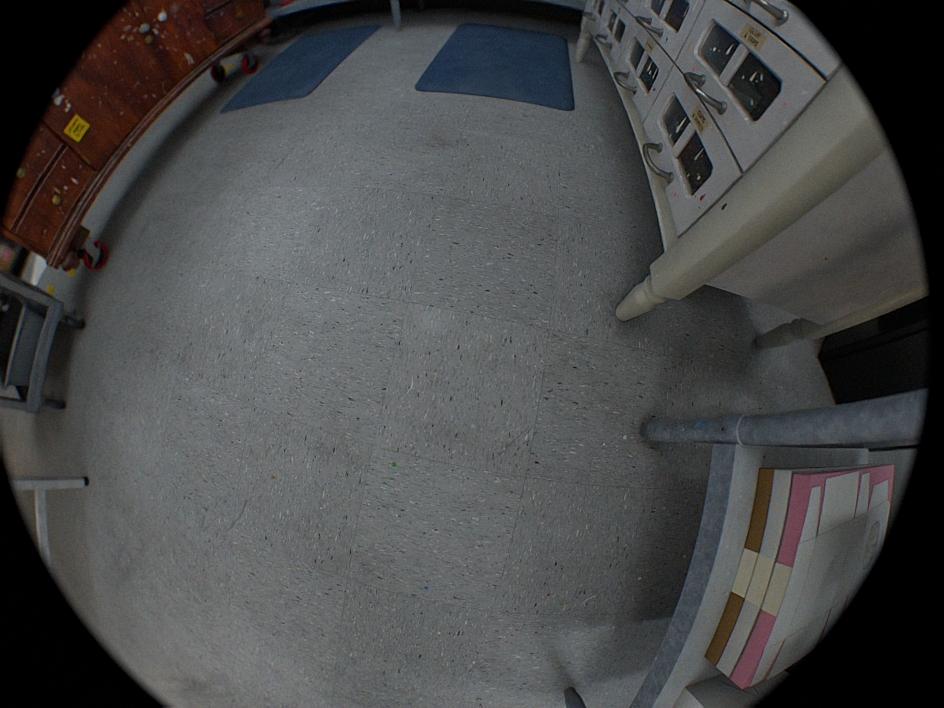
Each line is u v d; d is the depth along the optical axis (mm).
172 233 707
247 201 720
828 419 148
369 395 567
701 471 507
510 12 1175
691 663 183
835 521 149
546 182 713
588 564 465
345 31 1081
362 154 752
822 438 152
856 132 68
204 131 879
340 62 958
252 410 555
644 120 447
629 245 661
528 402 561
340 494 512
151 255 687
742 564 219
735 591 206
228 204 723
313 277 640
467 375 577
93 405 539
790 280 293
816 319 355
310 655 392
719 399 550
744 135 205
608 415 551
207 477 508
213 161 799
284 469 522
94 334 611
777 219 201
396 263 645
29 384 359
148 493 480
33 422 489
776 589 150
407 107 819
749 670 109
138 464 501
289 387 570
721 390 556
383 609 442
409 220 678
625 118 824
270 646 389
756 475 260
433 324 605
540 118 799
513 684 378
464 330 602
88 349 594
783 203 179
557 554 475
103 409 537
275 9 868
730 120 222
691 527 471
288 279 640
